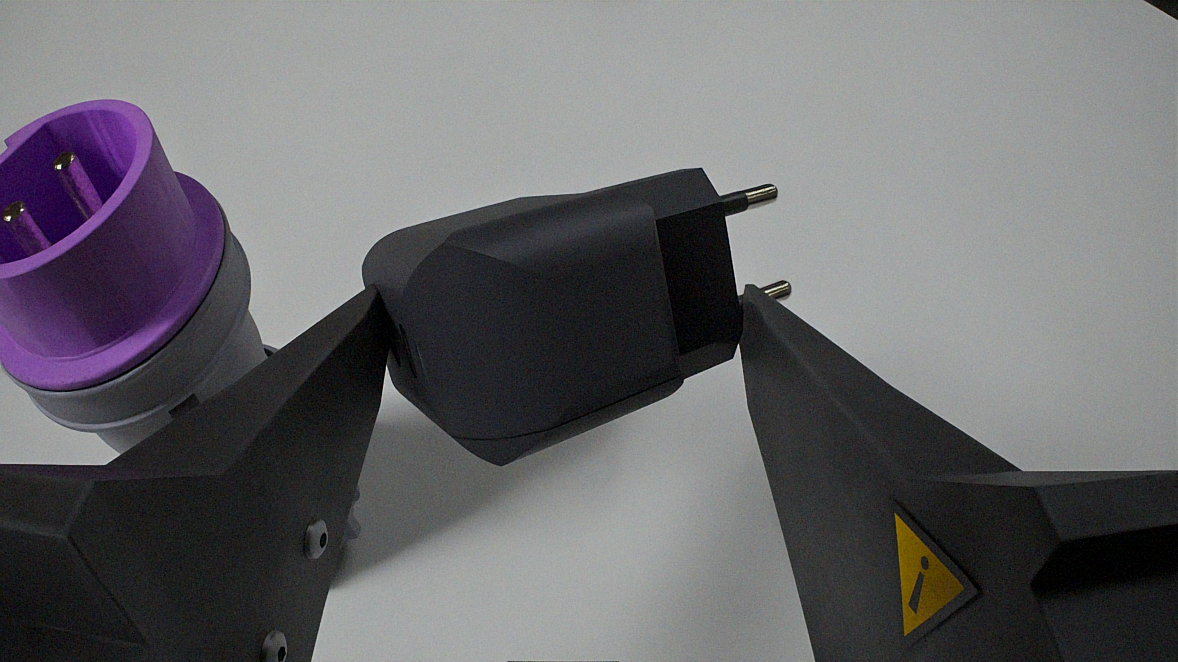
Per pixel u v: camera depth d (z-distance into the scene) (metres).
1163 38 0.501
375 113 0.366
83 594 0.053
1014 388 0.283
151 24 0.429
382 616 0.224
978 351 0.293
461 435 0.107
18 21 0.446
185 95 0.378
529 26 0.418
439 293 0.099
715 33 0.422
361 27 0.416
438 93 0.377
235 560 0.076
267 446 0.083
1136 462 0.262
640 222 0.106
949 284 0.314
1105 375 0.288
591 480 0.255
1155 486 0.053
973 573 0.063
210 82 0.385
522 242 0.098
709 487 0.255
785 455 0.108
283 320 0.289
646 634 0.224
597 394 0.106
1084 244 0.336
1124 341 0.300
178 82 0.386
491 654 0.219
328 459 0.101
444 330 0.101
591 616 0.227
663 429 0.267
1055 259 0.328
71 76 0.396
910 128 0.380
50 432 0.252
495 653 0.219
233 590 0.076
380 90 0.378
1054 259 0.328
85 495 0.051
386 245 0.120
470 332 0.099
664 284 0.109
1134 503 0.052
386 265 0.114
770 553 0.241
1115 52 0.471
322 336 0.103
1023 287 0.316
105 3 0.453
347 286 0.300
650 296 0.107
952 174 0.359
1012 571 0.056
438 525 0.243
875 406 0.089
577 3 0.436
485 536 0.241
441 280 0.098
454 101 0.373
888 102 0.392
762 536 0.245
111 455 0.249
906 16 0.457
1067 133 0.394
